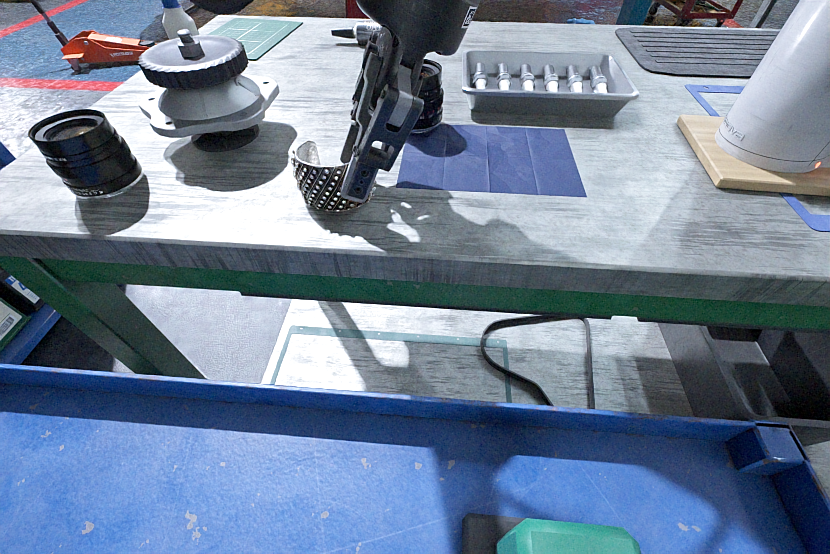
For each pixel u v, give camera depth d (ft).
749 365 3.210
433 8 0.721
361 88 0.970
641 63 1.790
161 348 1.770
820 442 2.693
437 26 0.746
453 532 0.751
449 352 3.303
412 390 3.076
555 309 1.184
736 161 1.197
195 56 1.154
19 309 3.849
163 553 0.729
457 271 1.012
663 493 0.796
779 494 0.794
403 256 0.987
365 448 0.855
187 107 1.162
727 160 1.200
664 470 0.825
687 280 0.967
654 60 1.813
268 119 1.453
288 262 1.039
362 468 0.828
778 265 0.954
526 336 3.409
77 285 1.339
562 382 3.120
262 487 0.803
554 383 3.115
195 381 0.856
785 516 0.769
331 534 0.749
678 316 1.161
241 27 2.142
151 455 0.845
